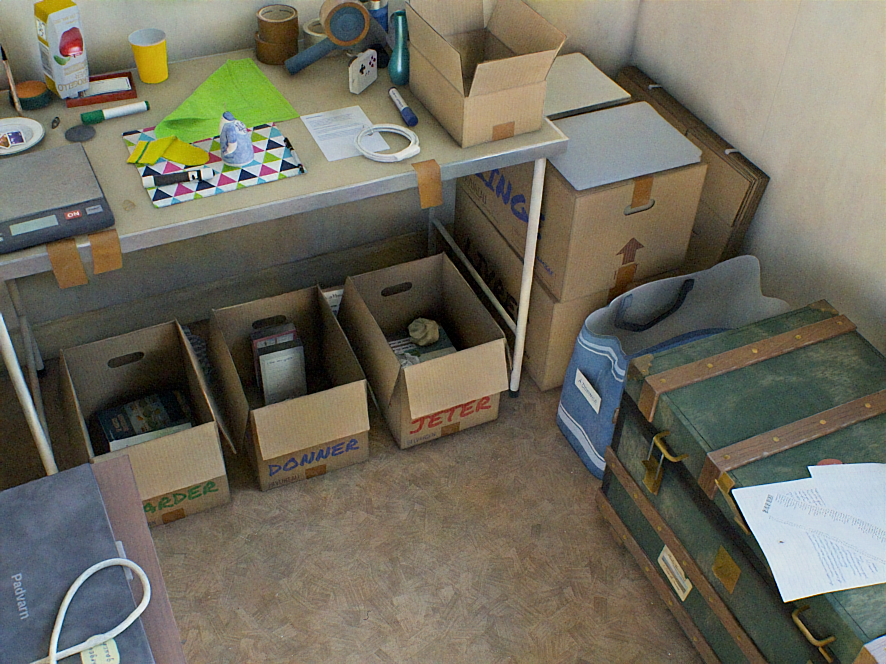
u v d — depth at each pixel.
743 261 2.292
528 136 1.949
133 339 2.218
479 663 1.931
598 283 2.293
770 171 2.289
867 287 2.097
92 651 1.065
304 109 1.999
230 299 2.641
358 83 2.028
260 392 2.427
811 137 2.136
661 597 2.009
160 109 1.982
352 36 2.067
